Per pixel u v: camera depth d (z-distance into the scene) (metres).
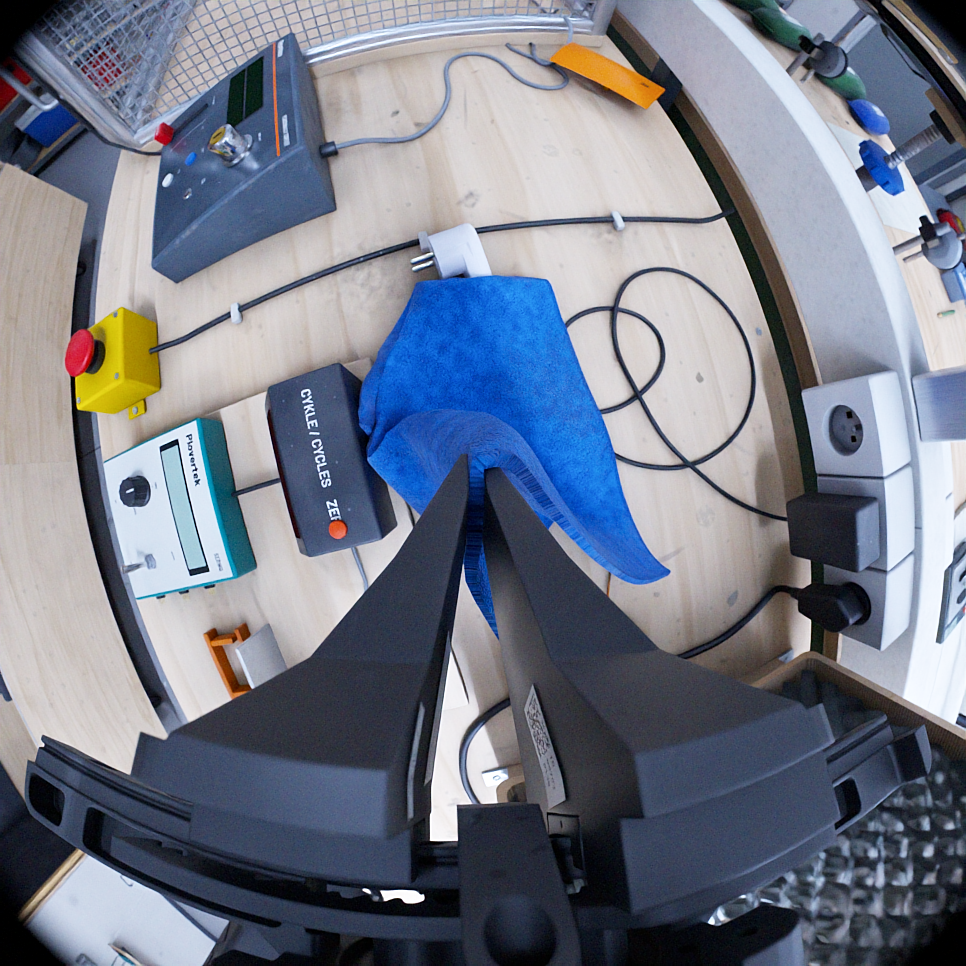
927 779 0.087
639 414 0.290
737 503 0.295
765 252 0.308
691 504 0.295
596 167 0.281
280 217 0.243
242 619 0.261
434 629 0.051
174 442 0.222
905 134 0.682
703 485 0.295
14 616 0.491
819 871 0.089
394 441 0.214
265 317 0.269
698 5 0.147
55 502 0.722
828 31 0.602
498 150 0.275
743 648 0.305
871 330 0.186
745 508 0.296
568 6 0.247
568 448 0.268
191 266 0.245
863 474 0.195
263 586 0.262
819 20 0.588
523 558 0.064
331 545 0.215
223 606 0.260
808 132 0.156
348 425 0.213
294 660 0.265
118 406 0.247
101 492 1.000
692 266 0.289
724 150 0.289
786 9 0.694
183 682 0.273
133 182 0.248
